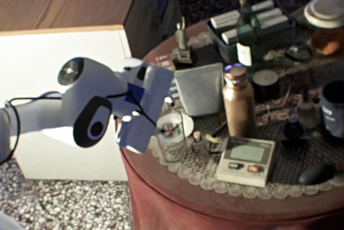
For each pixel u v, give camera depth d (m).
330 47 1.842
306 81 1.574
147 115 1.407
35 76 2.317
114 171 2.617
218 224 1.510
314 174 1.470
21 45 2.223
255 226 1.480
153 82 1.385
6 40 2.217
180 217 1.579
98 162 2.594
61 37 2.168
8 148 1.126
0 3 2.356
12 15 2.269
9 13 2.285
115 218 2.508
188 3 3.593
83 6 2.224
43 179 2.736
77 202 2.604
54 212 2.583
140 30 2.291
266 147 1.551
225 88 1.548
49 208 2.604
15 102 2.431
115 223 2.489
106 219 2.512
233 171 1.540
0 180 2.774
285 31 1.885
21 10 2.284
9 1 2.354
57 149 2.582
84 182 2.683
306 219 1.458
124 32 2.111
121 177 2.636
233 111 1.560
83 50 2.193
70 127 1.242
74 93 1.233
